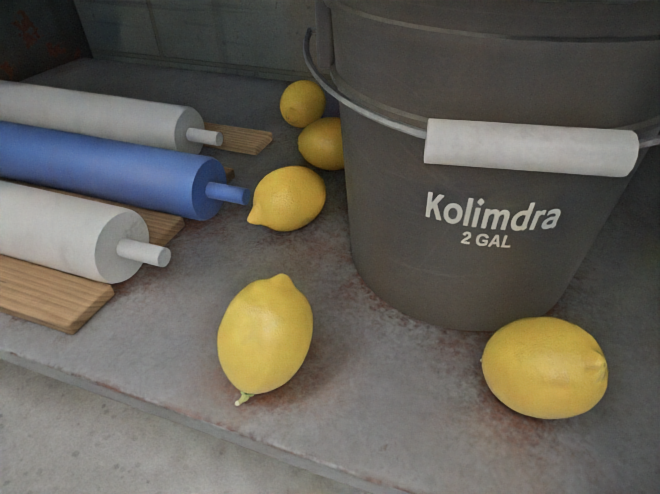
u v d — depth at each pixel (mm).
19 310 336
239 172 518
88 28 864
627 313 345
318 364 310
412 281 314
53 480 440
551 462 256
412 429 272
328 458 259
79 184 441
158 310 350
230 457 457
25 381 529
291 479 440
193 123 526
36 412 497
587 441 266
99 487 435
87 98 534
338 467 255
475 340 325
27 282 359
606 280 373
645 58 193
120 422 488
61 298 344
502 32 187
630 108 211
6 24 729
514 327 264
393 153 256
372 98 247
